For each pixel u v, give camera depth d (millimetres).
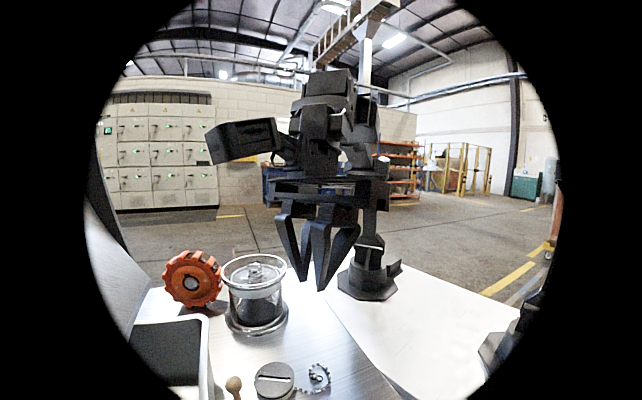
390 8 5332
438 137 11849
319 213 192
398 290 682
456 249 2564
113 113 3047
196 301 336
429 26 8700
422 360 412
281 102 4717
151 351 191
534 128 7265
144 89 3312
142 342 186
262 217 3748
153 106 3350
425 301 622
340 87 204
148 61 12055
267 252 2326
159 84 3629
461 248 2597
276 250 2388
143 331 186
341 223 190
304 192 5385
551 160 6345
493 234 3176
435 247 2626
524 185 7365
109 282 129
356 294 643
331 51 7872
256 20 9593
